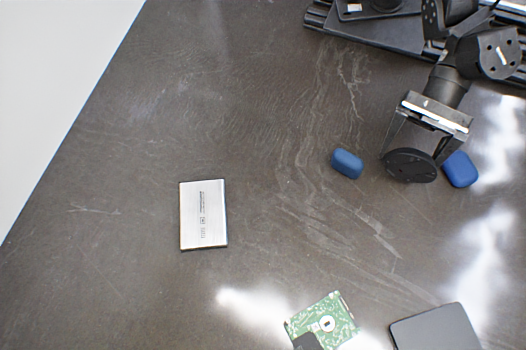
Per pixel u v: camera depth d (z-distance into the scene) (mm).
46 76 730
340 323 695
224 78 871
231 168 800
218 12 930
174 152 813
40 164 786
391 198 776
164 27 917
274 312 708
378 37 858
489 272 728
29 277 733
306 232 755
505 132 820
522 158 801
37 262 742
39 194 786
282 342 692
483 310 706
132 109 847
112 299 719
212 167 801
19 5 632
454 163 773
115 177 796
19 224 766
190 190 772
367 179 789
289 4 936
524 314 703
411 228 756
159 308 713
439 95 673
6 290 726
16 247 752
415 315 693
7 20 620
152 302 716
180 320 706
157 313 710
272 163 803
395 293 717
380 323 701
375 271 730
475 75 624
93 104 852
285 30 912
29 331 702
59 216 771
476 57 601
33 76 702
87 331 701
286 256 740
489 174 790
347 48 893
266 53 891
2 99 657
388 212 767
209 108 846
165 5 938
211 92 859
